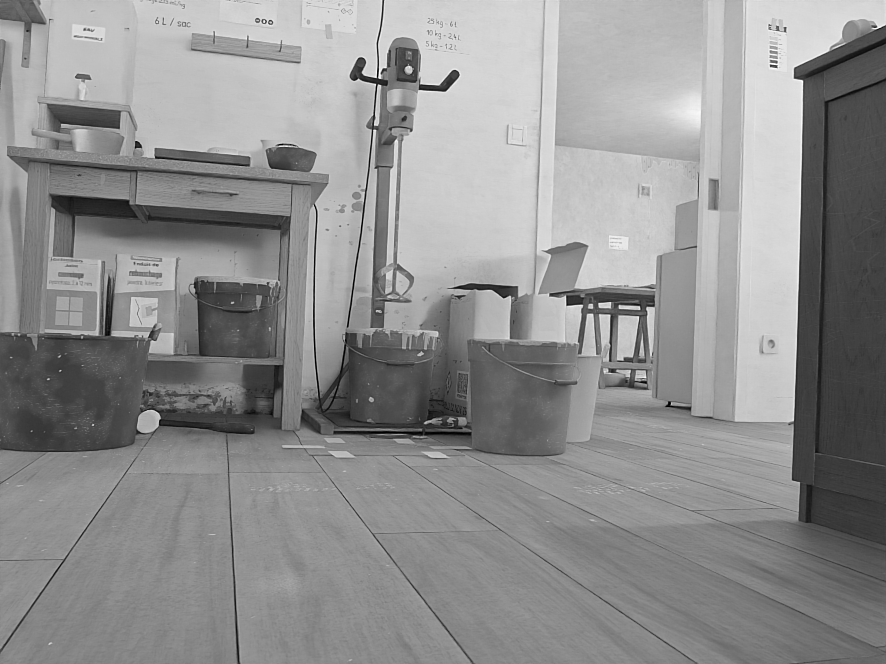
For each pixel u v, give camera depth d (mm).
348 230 3078
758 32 3585
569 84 6657
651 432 2896
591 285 8768
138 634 739
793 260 3627
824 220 1340
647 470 1941
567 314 8690
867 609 897
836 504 1319
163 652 700
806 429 1353
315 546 1095
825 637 802
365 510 1347
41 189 2302
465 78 3207
